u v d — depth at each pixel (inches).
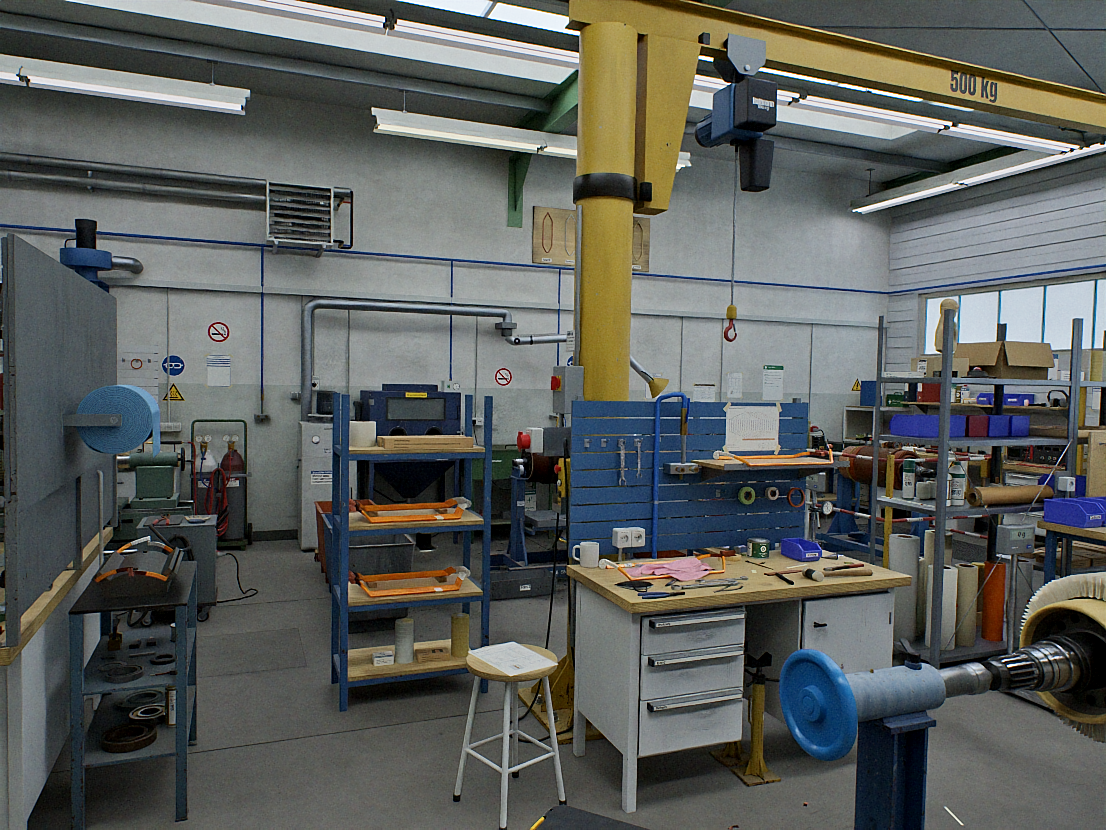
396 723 142.24
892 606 130.36
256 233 291.45
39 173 261.75
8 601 81.48
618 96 139.87
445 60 258.70
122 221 275.40
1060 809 117.27
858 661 127.16
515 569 239.54
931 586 174.99
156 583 112.48
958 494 175.48
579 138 143.21
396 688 158.34
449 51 259.03
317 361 301.61
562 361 338.49
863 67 165.58
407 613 194.48
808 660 61.43
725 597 115.55
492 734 138.56
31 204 265.34
